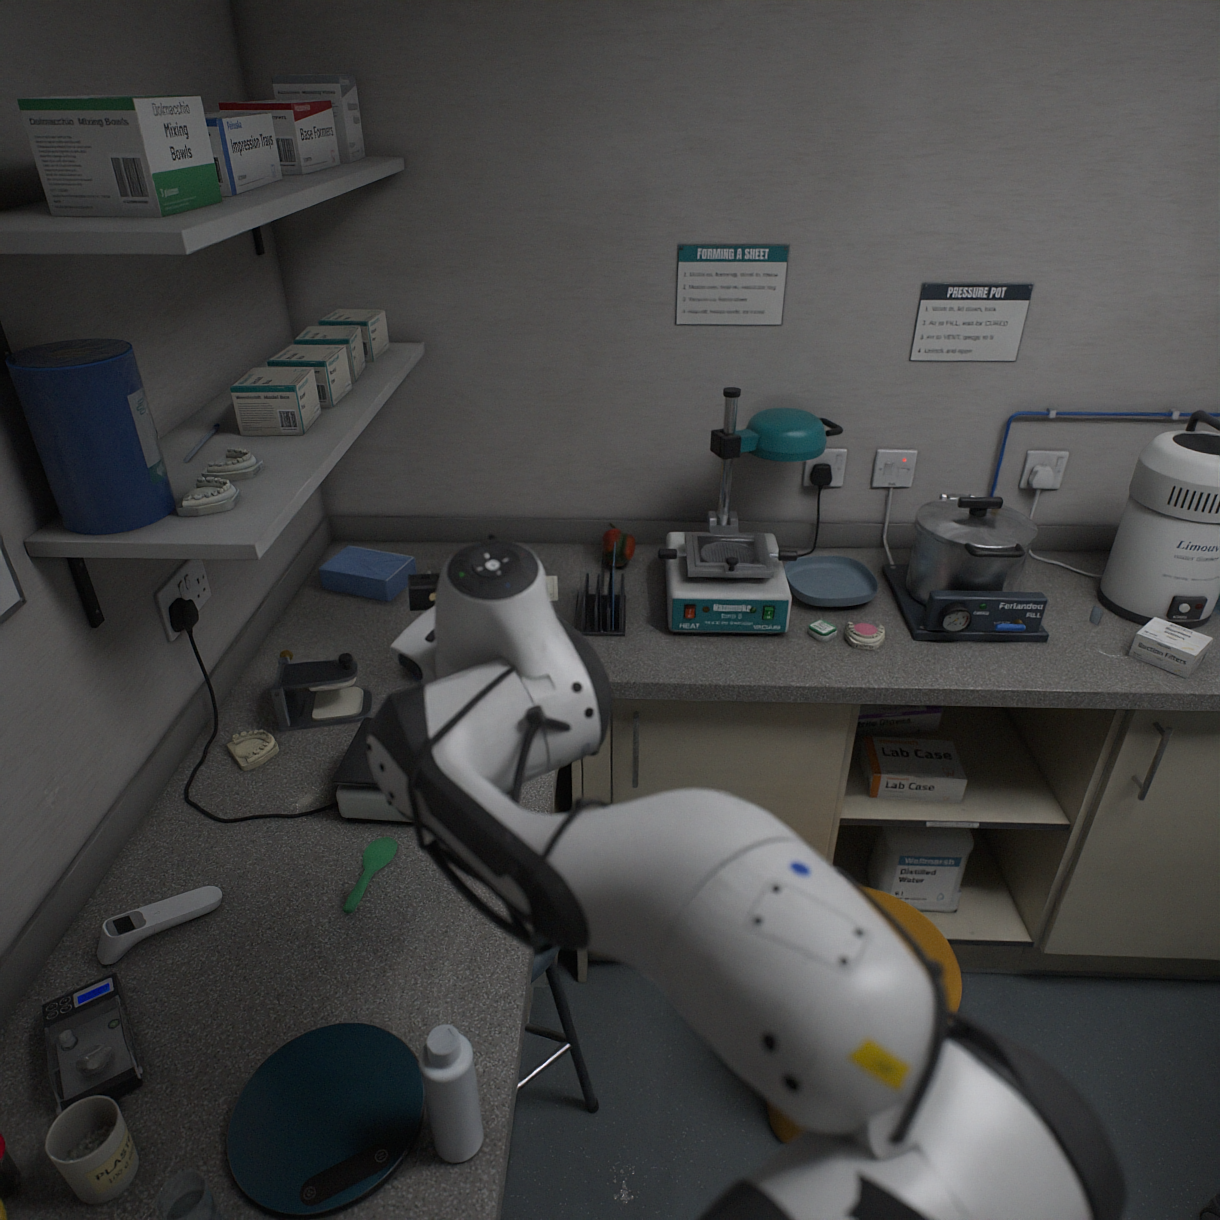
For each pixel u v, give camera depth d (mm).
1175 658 1580
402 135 1637
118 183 923
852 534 2004
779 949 406
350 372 1567
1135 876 1831
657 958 454
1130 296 1732
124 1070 945
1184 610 1672
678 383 1855
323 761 1398
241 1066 968
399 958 1086
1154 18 1502
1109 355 1791
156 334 1324
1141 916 1891
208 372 1485
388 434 1938
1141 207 1651
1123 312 1748
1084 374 1813
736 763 1717
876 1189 378
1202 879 1828
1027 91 1563
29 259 1048
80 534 1057
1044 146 1606
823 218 1681
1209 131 1584
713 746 1698
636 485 1977
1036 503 1962
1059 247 1691
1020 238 1686
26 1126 914
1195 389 1820
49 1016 977
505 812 535
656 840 475
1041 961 2074
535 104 1603
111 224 895
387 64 1580
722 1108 1826
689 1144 1765
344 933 1118
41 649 1081
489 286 1769
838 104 1585
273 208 1068
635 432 1914
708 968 422
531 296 1776
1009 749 2005
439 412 1908
